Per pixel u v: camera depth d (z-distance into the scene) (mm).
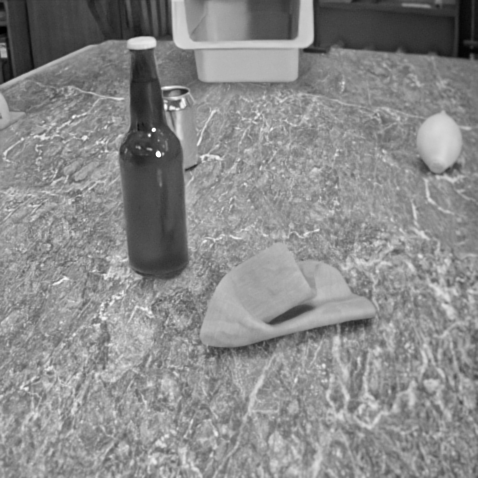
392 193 871
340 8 3081
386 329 605
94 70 1640
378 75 1418
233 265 744
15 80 1640
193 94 1372
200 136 1137
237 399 544
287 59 1374
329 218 823
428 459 448
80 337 647
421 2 2865
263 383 559
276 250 607
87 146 1140
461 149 992
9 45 3628
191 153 993
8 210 932
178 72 1550
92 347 631
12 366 612
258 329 590
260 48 1348
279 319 632
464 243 730
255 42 1315
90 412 547
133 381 580
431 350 566
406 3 2834
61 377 593
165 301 692
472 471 428
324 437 490
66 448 509
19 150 1154
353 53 1620
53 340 646
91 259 786
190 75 1516
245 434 505
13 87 1565
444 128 901
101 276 749
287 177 950
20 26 3562
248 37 1627
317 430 498
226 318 594
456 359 548
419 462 448
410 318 615
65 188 984
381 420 496
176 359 603
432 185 882
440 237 749
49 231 862
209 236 811
